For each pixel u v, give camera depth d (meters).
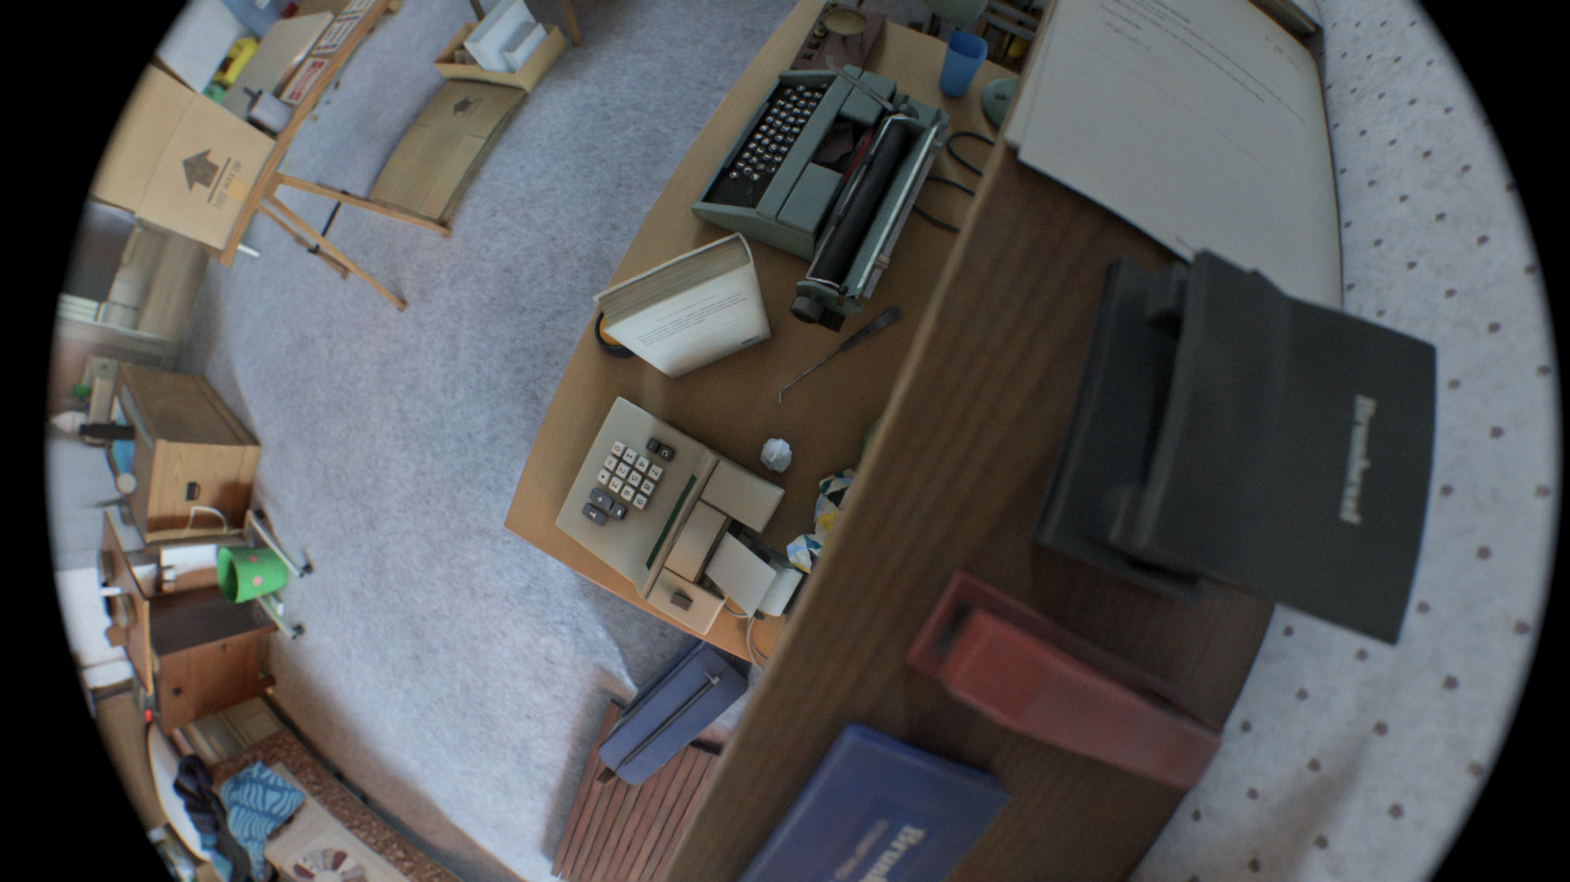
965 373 0.148
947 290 0.150
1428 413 0.065
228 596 1.024
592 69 1.367
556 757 1.253
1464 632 0.057
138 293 1.366
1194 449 0.099
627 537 0.548
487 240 1.334
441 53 1.256
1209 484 0.097
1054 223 0.151
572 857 1.189
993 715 0.101
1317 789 0.086
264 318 1.332
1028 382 0.148
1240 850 0.100
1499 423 0.058
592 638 1.274
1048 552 0.146
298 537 1.286
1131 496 0.114
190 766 0.666
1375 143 0.118
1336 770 0.083
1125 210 0.145
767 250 0.610
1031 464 0.147
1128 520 0.114
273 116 0.535
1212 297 0.102
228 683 0.976
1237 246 0.145
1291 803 0.093
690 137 1.347
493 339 1.317
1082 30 0.150
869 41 0.609
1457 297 0.078
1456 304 0.079
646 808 1.204
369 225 1.345
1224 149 0.147
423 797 1.237
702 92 1.356
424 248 1.336
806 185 0.519
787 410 0.600
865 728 0.140
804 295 0.513
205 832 0.617
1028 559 0.146
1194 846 0.121
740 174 0.590
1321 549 0.080
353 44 0.608
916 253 0.610
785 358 0.603
